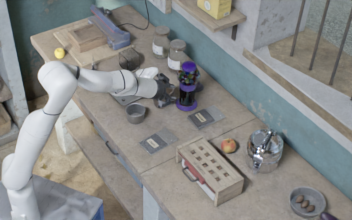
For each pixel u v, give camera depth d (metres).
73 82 1.523
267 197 2.020
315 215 1.929
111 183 2.799
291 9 2.198
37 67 3.578
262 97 2.272
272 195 2.027
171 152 2.195
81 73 1.641
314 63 2.157
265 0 2.071
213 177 1.983
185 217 1.951
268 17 2.144
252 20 2.143
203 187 2.035
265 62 2.168
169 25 2.754
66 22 3.493
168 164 2.145
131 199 2.720
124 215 2.983
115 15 2.978
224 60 2.425
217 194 1.935
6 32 2.919
